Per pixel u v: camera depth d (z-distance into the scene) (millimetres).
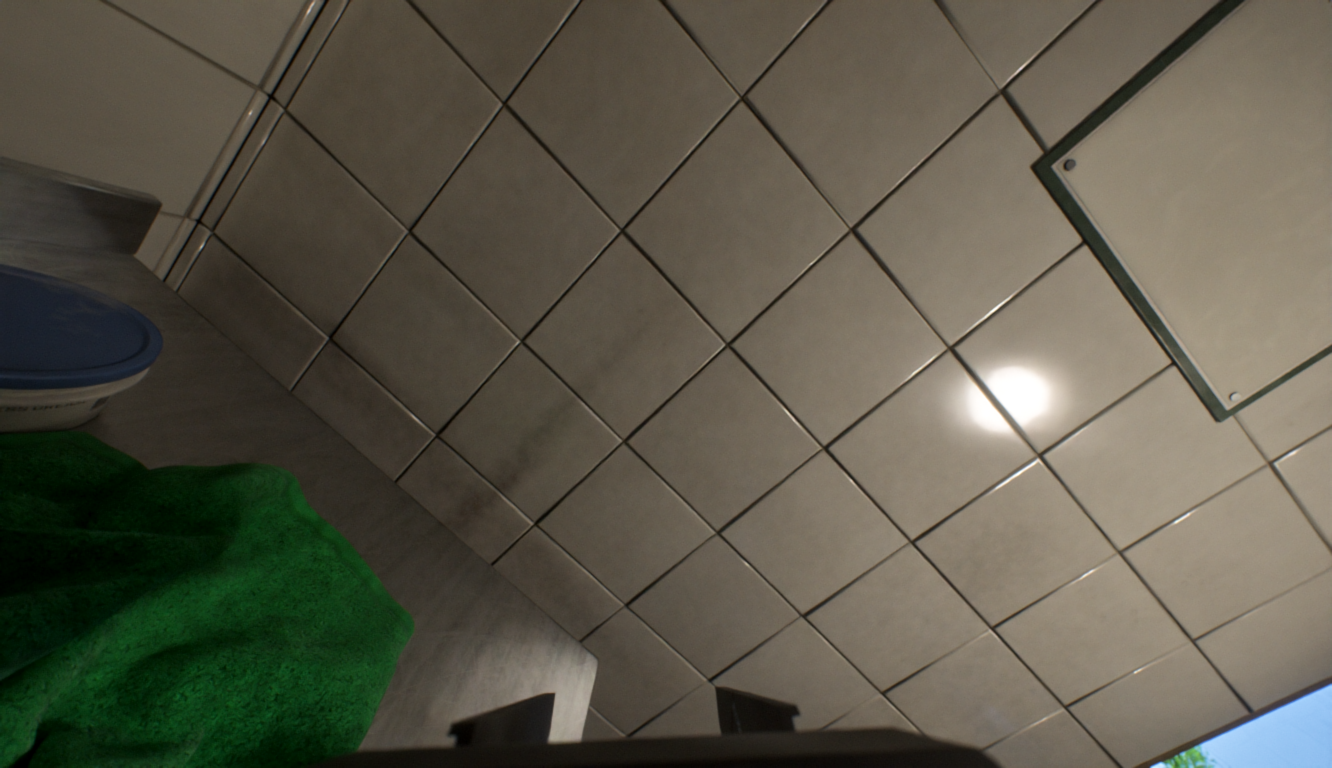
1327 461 305
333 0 276
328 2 277
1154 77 252
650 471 349
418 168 300
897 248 290
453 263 316
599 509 362
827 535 352
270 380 291
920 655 376
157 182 283
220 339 284
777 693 400
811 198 286
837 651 386
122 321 196
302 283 329
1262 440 305
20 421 166
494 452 355
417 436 357
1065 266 285
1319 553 324
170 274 335
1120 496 324
